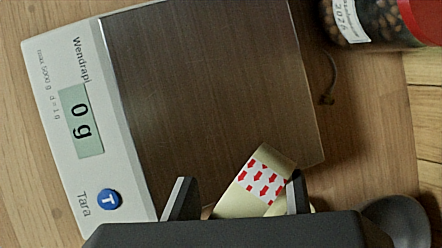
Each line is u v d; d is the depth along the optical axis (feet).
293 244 0.466
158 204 1.292
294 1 1.558
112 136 1.278
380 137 1.752
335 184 1.699
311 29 1.592
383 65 1.722
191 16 1.264
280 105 1.390
